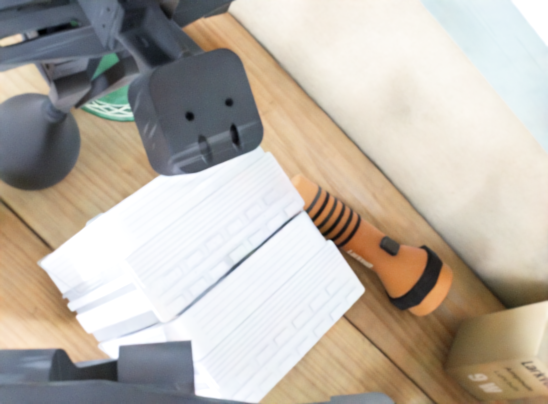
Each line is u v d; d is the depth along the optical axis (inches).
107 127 22.24
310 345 16.63
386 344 25.97
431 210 28.70
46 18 12.66
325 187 26.48
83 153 21.55
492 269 29.33
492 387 26.46
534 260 27.67
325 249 17.68
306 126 26.81
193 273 15.49
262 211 17.03
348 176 27.27
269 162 17.52
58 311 19.75
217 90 11.82
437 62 23.45
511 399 28.86
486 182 26.11
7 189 19.91
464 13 20.69
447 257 29.04
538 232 26.51
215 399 5.32
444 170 26.78
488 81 21.97
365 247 24.82
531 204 25.71
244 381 15.48
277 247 16.90
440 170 26.88
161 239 15.33
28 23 12.47
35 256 19.83
